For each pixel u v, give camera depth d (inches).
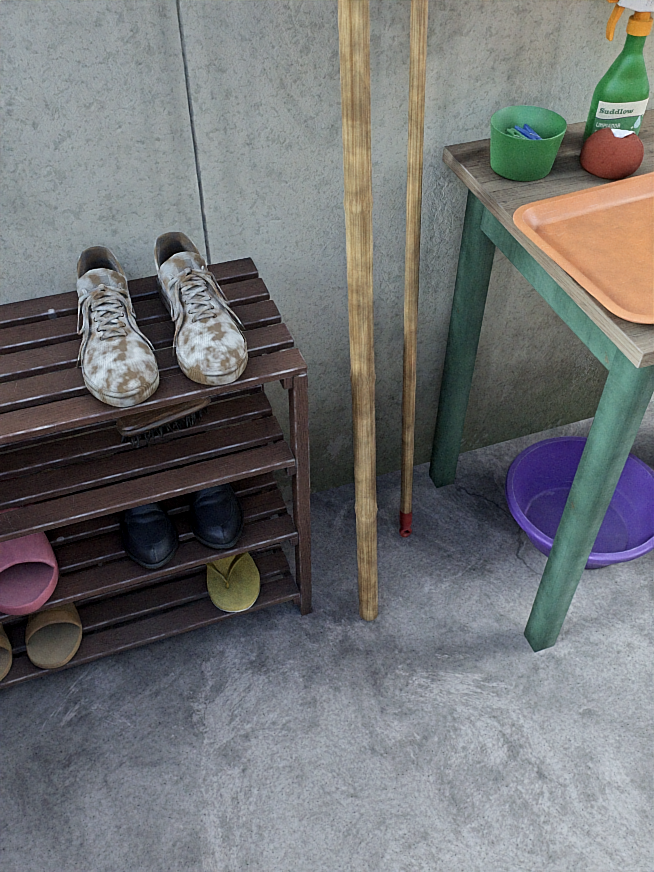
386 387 64.09
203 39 41.79
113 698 57.05
